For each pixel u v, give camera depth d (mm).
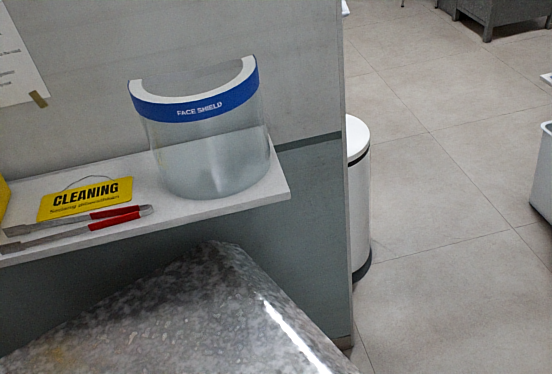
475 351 1828
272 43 1041
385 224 2399
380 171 2724
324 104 1168
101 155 1120
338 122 1211
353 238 2026
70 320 960
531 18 3754
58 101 1016
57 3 898
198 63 1032
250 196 961
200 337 894
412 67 3629
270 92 1115
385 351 1872
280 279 1548
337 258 1545
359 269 2177
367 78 3580
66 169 1114
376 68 3686
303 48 1065
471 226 2321
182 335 902
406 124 3054
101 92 1025
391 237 2328
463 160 2712
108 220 929
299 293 1616
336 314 1742
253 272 1047
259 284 1003
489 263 2138
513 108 3050
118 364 870
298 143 1224
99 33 949
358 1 4835
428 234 2314
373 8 4641
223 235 1369
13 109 1006
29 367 888
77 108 1035
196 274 1014
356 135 1817
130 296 989
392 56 3809
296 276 1556
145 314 950
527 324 1889
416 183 2609
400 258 2221
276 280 1546
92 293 1398
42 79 980
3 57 936
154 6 940
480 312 1954
